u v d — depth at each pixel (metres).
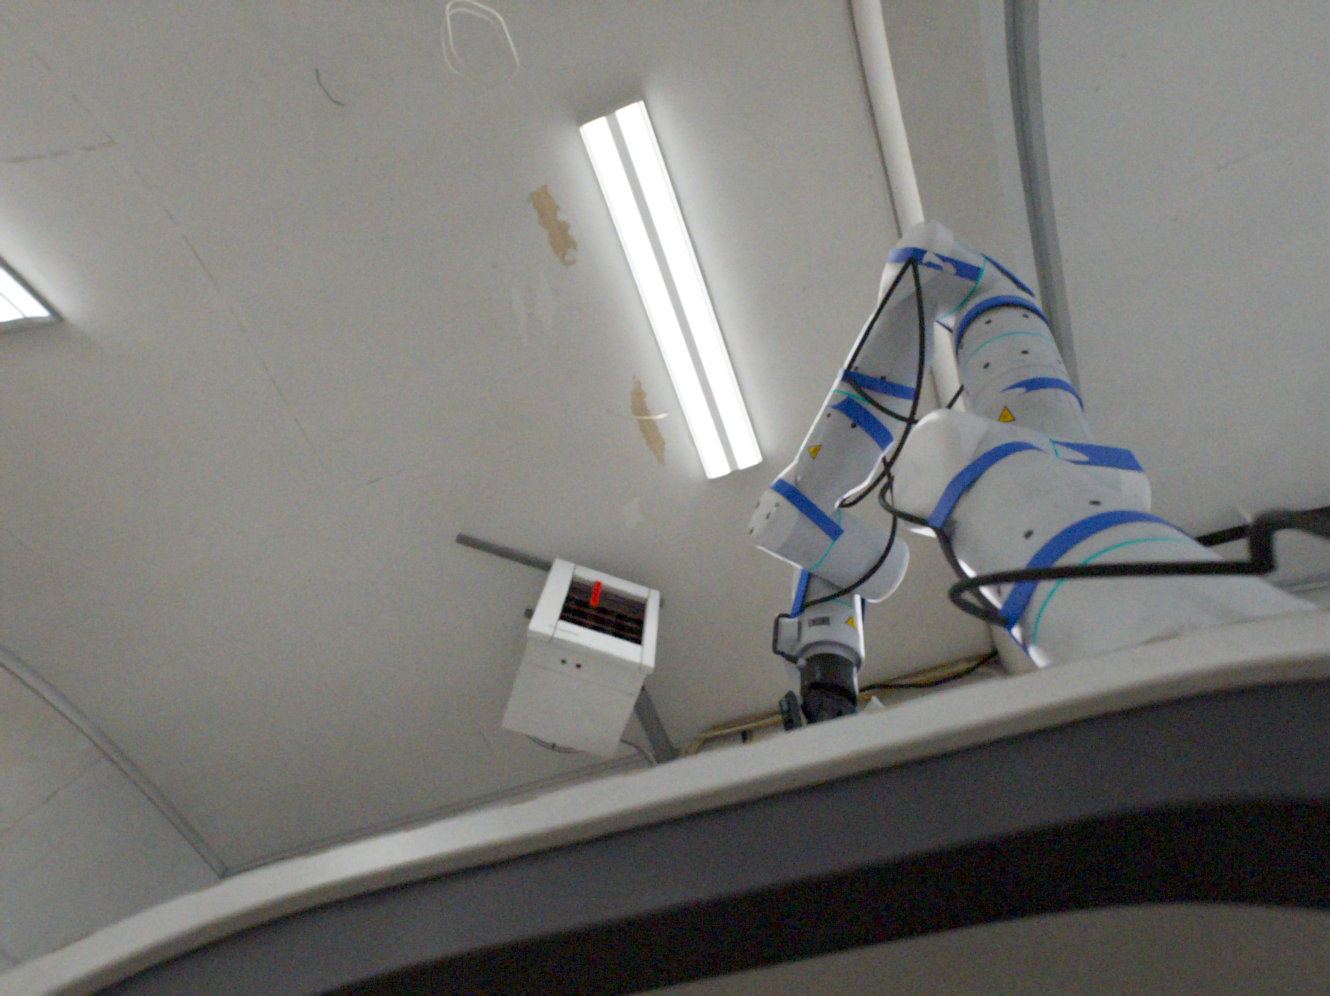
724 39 2.091
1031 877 0.277
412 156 2.238
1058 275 2.108
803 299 2.382
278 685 3.088
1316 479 2.591
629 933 0.297
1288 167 2.218
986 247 2.023
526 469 2.653
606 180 2.174
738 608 2.872
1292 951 0.348
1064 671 0.317
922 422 0.682
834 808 0.307
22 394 2.593
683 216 2.289
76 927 3.031
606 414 2.559
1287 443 2.541
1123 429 2.531
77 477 2.714
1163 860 0.270
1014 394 0.723
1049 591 0.447
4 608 2.948
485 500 2.709
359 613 2.928
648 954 0.302
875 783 0.311
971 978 0.374
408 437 2.615
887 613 2.861
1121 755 0.282
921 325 0.859
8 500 2.759
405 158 2.241
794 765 0.323
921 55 1.842
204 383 2.553
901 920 0.289
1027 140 1.998
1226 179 2.222
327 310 2.438
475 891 0.334
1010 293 0.833
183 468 2.688
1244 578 0.387
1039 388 0.715
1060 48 2.090
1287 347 2.413
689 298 2.307
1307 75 2.143
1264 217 2.264
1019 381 0.730
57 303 2.462
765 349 2.451
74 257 2.401
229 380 2.546
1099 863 0.273
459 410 2.568
